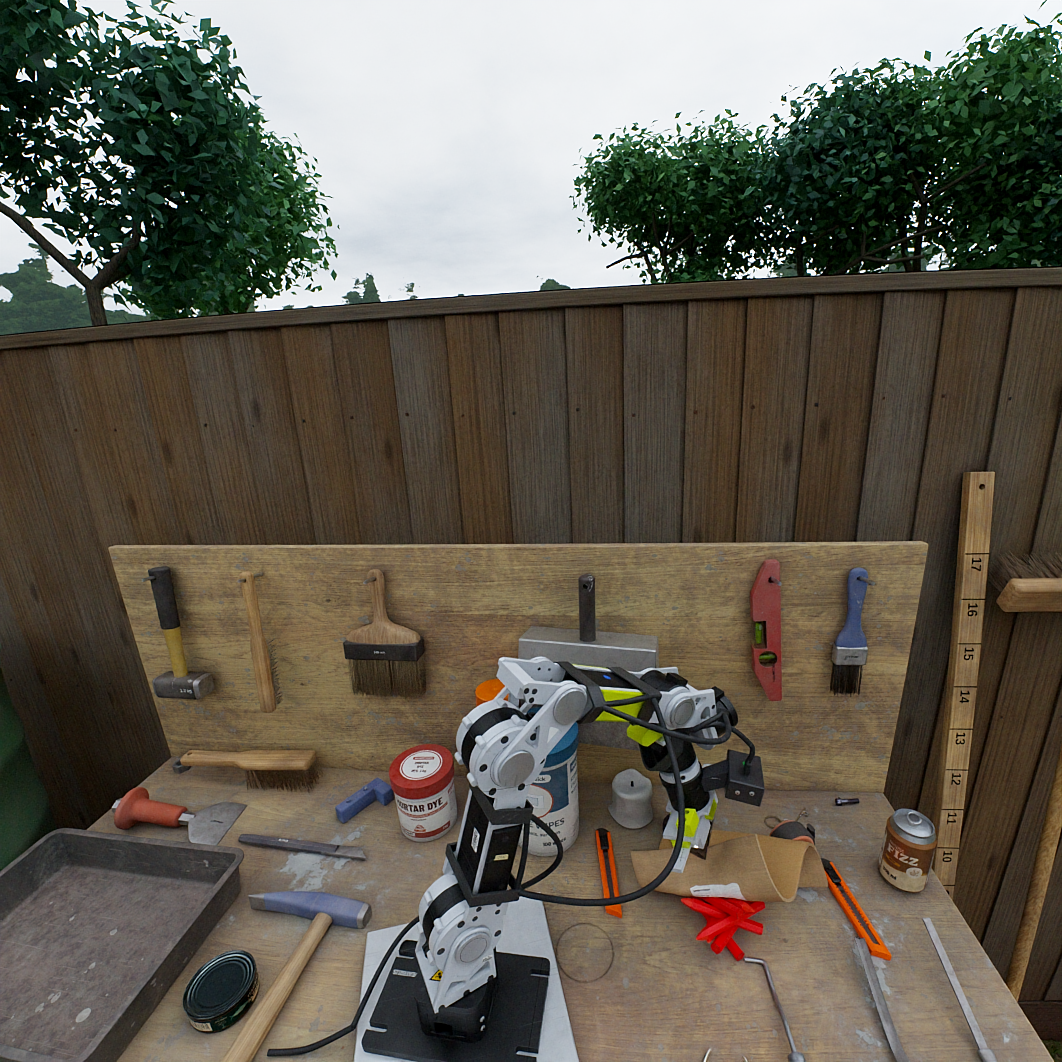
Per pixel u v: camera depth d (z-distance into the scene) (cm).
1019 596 79.2
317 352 91.1
